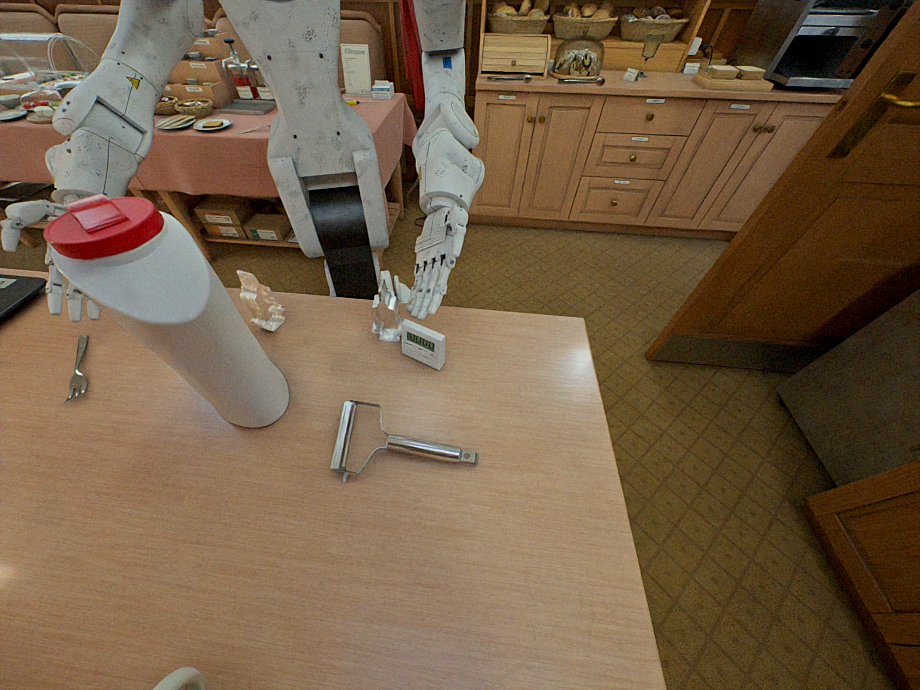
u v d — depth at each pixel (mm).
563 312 1785
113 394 453
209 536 343
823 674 883
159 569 324
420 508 361
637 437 1319
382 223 722
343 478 378
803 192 939
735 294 1236
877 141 831
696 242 2237
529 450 405
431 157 493
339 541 341
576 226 2310
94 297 263
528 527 350
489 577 321
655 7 1780
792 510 1147
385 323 544
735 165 1856
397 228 2330
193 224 1891
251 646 288
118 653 285
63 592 312
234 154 1466
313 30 466
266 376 402
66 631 294
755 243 1069
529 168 1995
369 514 357
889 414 1020
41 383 464
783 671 887
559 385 467
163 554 332
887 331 1044
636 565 329
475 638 293
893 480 865
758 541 1085
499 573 324
